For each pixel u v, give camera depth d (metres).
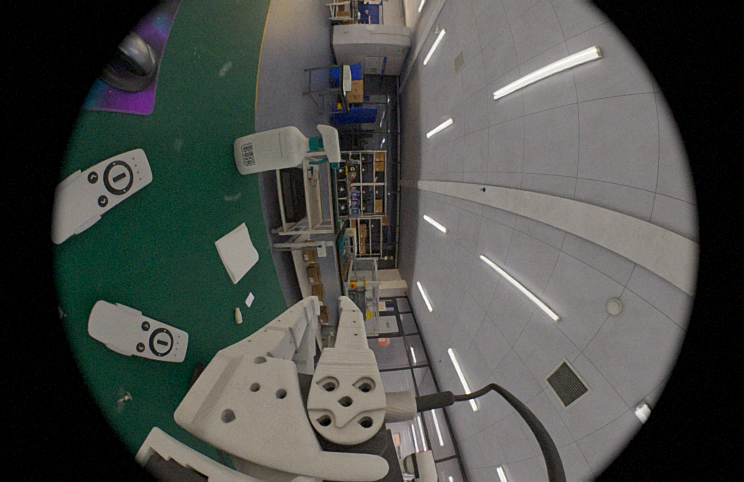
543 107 0.809
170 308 0.136
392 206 9.518
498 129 1.457
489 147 1.690
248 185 0.351
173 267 0.153
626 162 0.303
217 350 0.209
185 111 0.131
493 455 0.923
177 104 0.111
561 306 0.869
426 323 4.296
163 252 0.136
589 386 0.401
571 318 0.752
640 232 0.268
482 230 2.054
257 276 0.391
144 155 0.082
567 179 0.797
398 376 4.000
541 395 0.786
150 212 0.113
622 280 0.392
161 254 0.133
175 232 0.159
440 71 2.340
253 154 0.287
